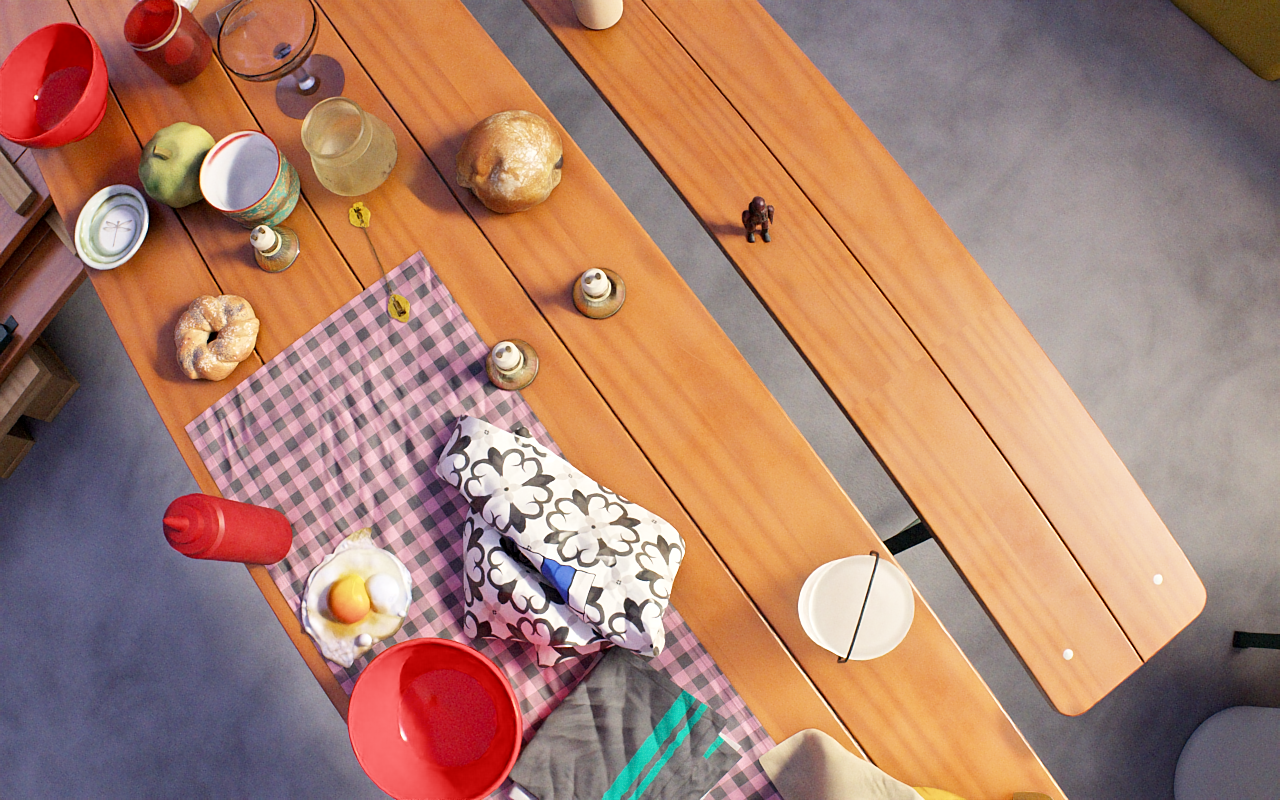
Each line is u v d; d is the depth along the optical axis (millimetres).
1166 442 1679
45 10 1120
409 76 1054
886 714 908
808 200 1312
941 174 1793
